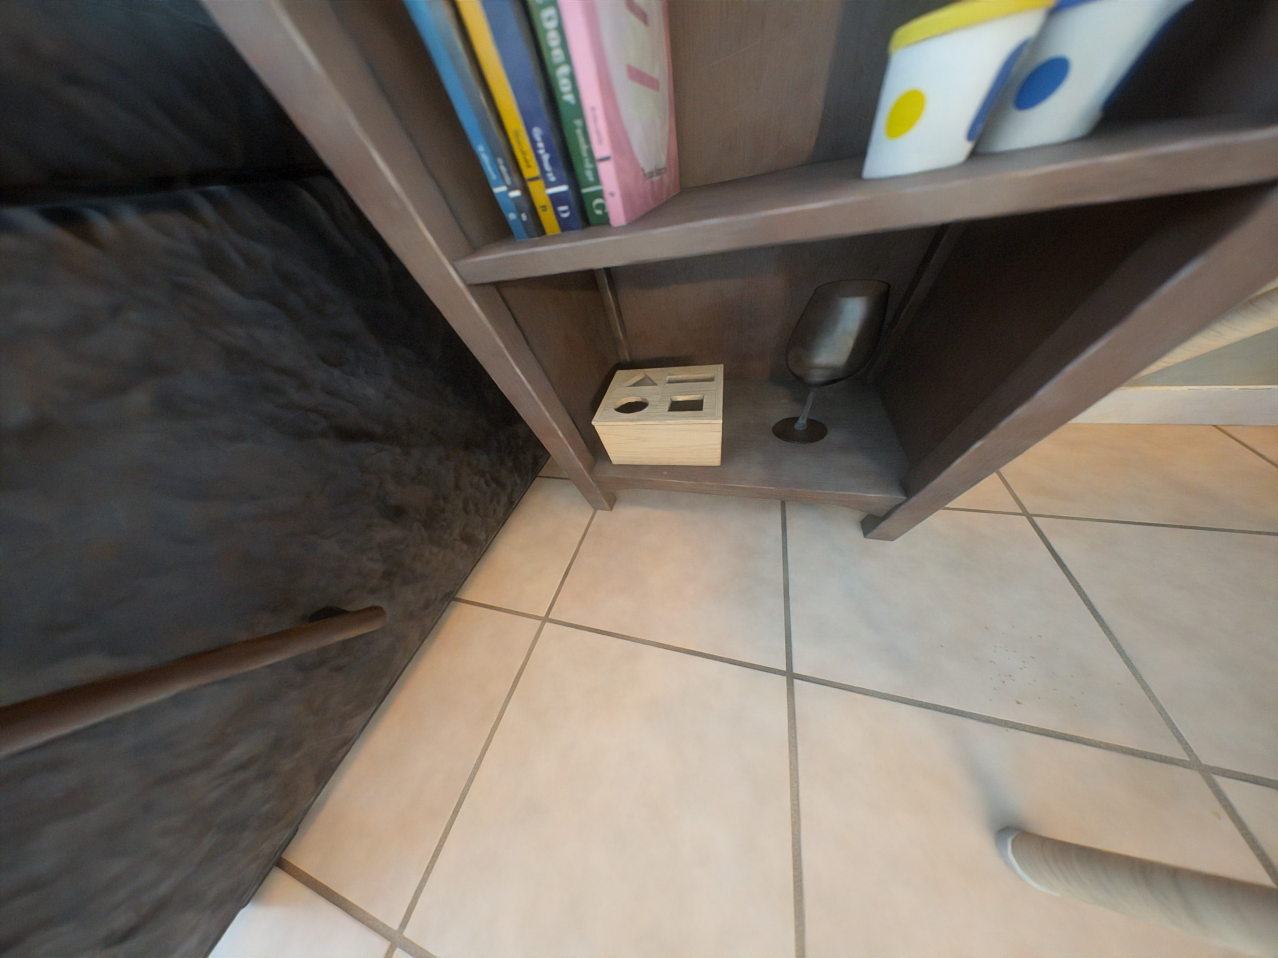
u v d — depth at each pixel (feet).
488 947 0.840
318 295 0.836
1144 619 1.111
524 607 1.510
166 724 0.672
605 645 1.331
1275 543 1.212
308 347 0.829
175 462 0.647
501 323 0.872
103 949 0.626
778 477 1.310
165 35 0.564
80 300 0.543
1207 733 0.907
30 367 0.509
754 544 1.556
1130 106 0.612
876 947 0.753
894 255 1.231
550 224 0.748
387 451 1.036
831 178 0.696
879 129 0.549
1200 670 0.999
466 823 1.015
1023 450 0.834
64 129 0.489
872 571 1.374
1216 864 0.760
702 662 1.231
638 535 1.702
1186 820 0.810
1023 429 0.776
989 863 0.810
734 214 0.551
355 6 0.543
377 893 0.938
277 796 0.860
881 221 0.503
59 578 0.549
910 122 0.512
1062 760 0.913
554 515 1.900
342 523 0.941
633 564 1.582
